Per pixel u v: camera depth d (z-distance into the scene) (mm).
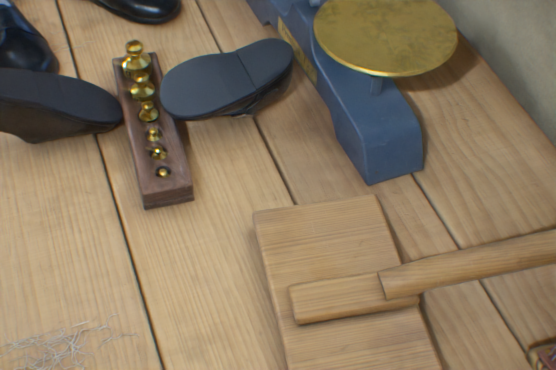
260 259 681
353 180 747
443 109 816
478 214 722
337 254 660
